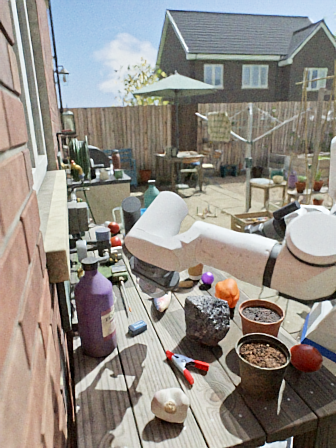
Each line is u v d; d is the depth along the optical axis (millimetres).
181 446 534
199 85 5920
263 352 639
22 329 316
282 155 8192
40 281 493
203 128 7833
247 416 583
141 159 7693
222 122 3803
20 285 329
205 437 548
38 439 326
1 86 376
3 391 227
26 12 1510
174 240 493
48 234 706
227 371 692
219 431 557
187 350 762
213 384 658
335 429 632
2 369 226
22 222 394
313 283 413
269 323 703
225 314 761
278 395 625
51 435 408
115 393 646
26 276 371
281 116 8404
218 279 1102
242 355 627
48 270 621
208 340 749
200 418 583
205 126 7906
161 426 571
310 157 7375
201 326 738
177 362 701
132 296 1016
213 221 4601
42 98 1692
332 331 810
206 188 6936
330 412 585
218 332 742
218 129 3884
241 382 645
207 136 8002
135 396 637
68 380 776
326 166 6620
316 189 3679
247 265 443
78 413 604
